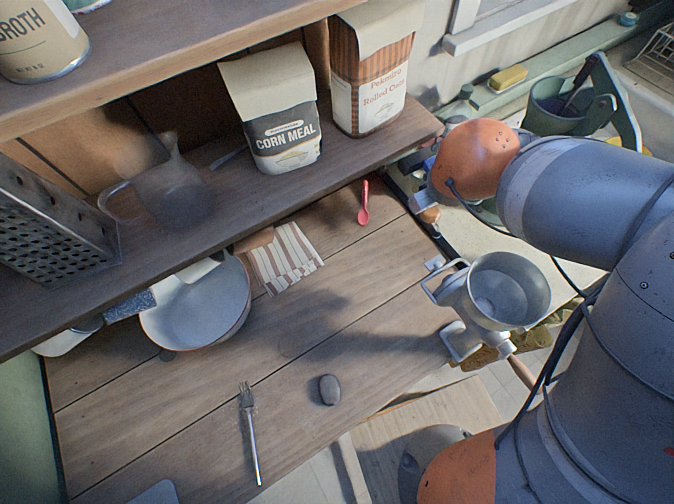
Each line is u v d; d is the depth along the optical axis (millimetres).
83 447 695
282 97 447
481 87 930
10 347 455
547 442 323
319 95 669
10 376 700
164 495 646
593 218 320
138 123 533
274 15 306
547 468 318
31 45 252
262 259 873
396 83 550
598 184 316
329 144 605
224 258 667
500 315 562
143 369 763
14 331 466
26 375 737
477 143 485
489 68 931
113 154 549
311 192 556
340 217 933
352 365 747
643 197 301
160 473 667
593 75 549
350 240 897
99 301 481
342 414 701
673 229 206
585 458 285
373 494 750
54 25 257
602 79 541
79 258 467
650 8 1119
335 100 568
